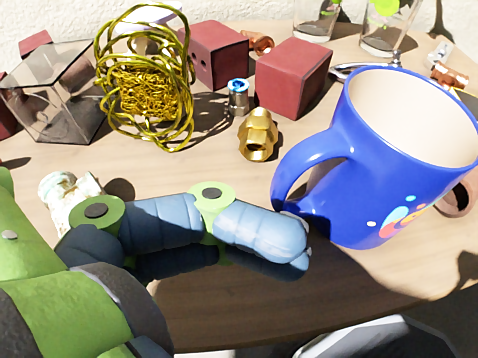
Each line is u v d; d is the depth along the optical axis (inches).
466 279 5.97
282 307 5.89
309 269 6.44
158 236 2.50
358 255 6.63
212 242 2.90
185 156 8.66
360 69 5.07
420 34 16.31
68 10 13.52
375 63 10.50
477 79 12.89
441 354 20.76
